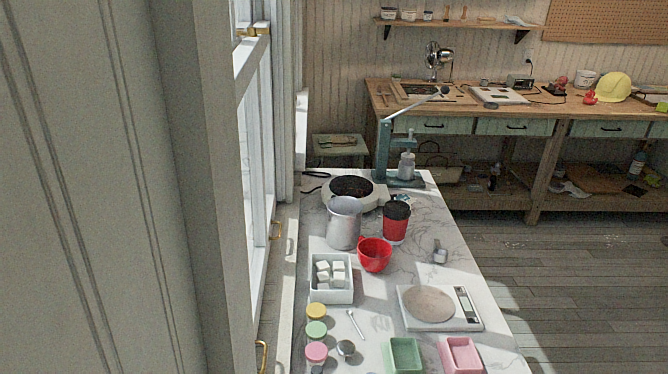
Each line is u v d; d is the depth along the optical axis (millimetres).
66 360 149
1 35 116
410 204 1470
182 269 283
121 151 190
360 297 1123
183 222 284
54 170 141
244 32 920
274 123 1264
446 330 1028
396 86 2901
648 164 3605
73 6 150
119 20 186
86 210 161
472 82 3176
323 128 3391
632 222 3171
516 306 2369
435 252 1276
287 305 1020
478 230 3005
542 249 2839
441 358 961
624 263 2740
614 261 2754
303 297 1115
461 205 2981
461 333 1029
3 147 117
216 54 277
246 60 740
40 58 133
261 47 949
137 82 206
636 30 3096
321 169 1759
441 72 3210
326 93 3254
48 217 138
